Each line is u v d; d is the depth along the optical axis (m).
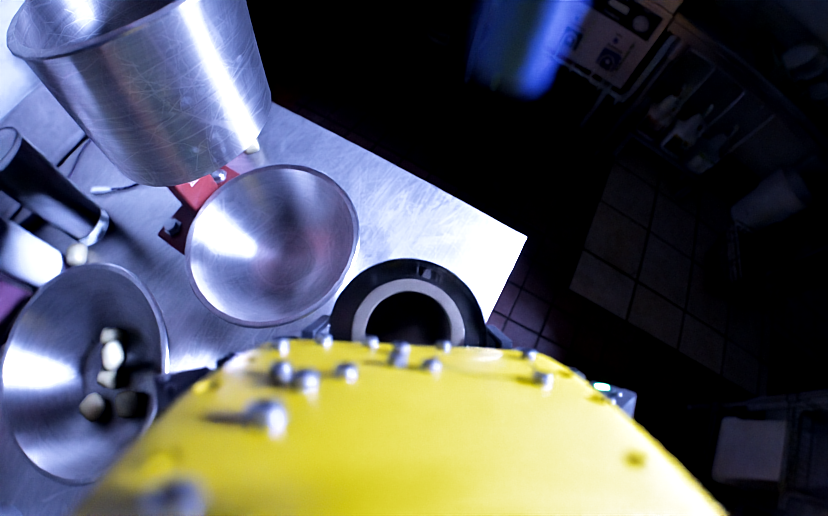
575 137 1.798
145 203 0.347
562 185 1.761
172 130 0.130
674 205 1.989
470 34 1.693
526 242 1.570
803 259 1.783
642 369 1.516
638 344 1.557
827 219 1.724
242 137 0.172
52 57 0.067
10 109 0.223
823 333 2.106
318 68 1.593
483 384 0.071
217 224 0.336
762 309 1.937
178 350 0.311
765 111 1.808
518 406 0.062
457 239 0.465
